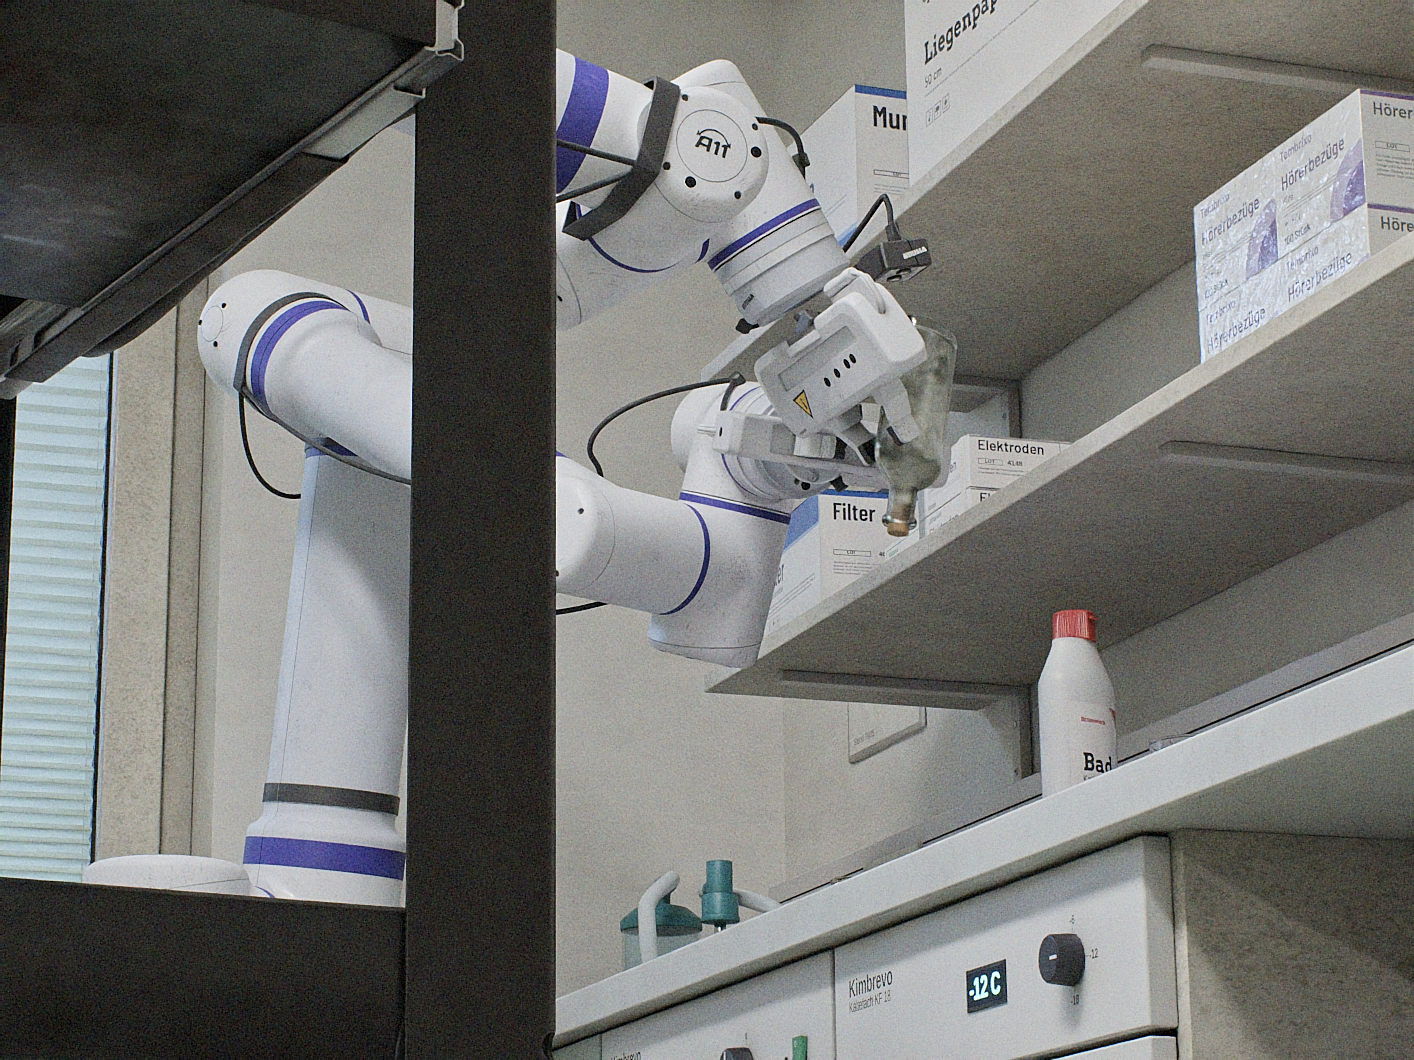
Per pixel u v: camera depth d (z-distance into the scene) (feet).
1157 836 6.520
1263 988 6.464
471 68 3.610
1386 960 6.571
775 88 14.520
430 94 3.575
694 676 13.742
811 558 11.041
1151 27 8.873
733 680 11.412
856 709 13.014
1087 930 6.692
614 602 9.383
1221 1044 6.404
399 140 13.890
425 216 3.538
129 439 13.514
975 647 10.968
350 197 13.752
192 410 13.710
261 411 10.533
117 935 3.187
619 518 9.223
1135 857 6.518
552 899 3.435
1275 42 8.977
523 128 3.628
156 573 13.415
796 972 8.190
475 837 3.402
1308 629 9.778
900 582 10.119
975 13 10.205
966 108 10.205
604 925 13.345
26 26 3.383
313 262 13.626
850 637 10.812
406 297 13.726
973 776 11.962
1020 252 10.557
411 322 10.925
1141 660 10.781
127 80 3.521
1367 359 8.050
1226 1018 6.421
